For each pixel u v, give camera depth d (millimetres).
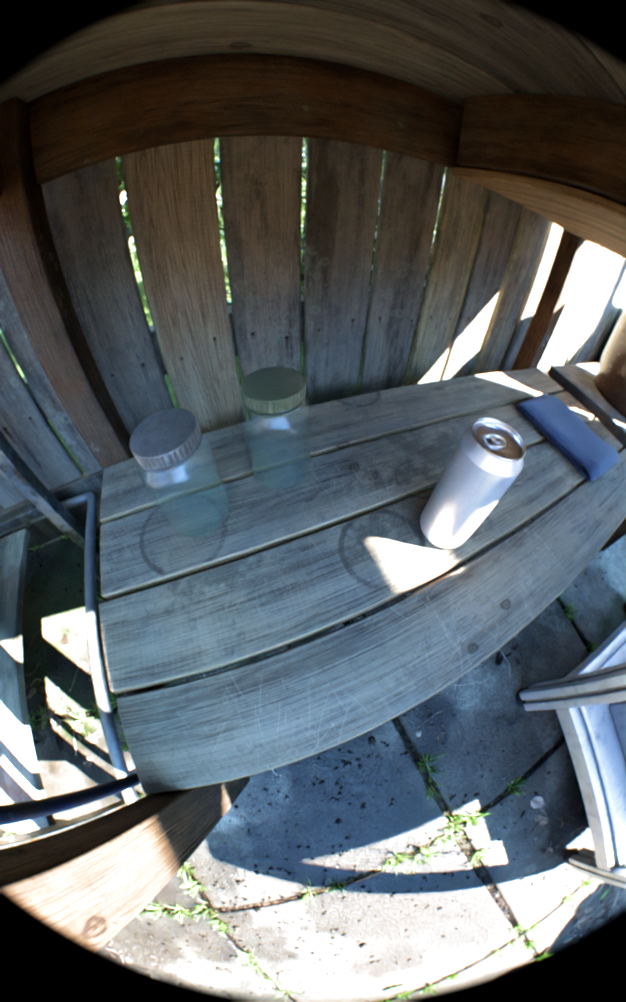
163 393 459
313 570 320
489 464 227
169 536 335
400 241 406
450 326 600
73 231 204
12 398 306
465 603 299
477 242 440
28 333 209
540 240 458
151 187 214
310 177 281
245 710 226
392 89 149
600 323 817
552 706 308
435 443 455
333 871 217
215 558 323
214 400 519
